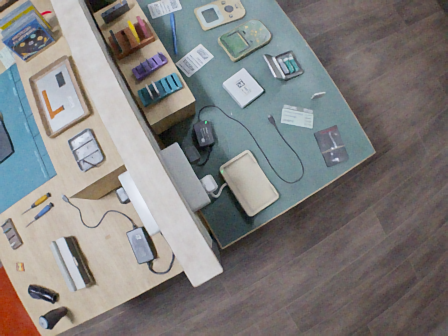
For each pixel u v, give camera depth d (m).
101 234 0.857
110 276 0.843
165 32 0.924
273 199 0.854
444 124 1.731
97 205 0.866
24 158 0.871
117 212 0.866
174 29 0.918
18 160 0.869
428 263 1.623
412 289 1.602
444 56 1.795
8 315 1.490
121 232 0.860
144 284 0.845
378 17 1.801
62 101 0.710
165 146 0.882
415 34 1.802
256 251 1.603
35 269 0.834
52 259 0.841
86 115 0.696
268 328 1.556
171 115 0.787
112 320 1.530
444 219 1.658
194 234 0.563
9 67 0.900
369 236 1.631
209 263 0.558
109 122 0.581
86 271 0.831
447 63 1.789
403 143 1.702
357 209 1.647
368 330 1.567
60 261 0.770
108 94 0.587
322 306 1.579
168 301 1.556
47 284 0.831
